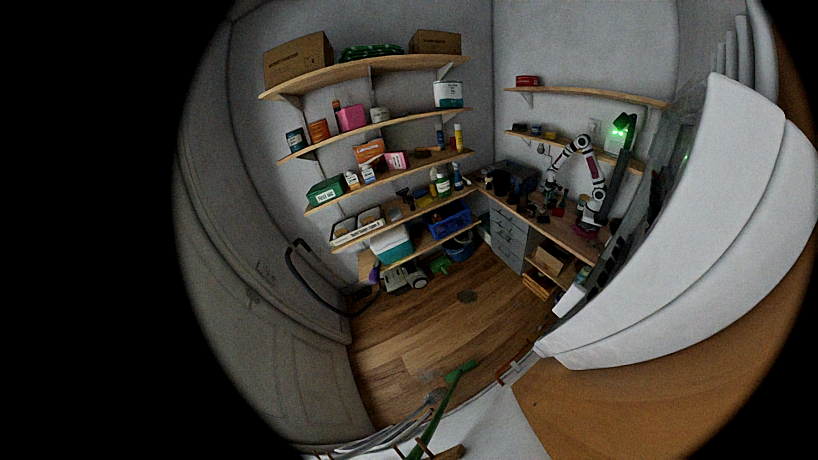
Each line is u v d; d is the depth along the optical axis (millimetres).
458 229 1444
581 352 114
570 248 821
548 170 936
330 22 343
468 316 1177
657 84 475
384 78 804
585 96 830
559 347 149
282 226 570
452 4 764
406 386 581
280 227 556
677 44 282
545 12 698
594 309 86
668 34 288
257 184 361
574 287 105
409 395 523
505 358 865
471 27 971
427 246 1276
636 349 59
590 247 812
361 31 524
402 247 1111
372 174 797
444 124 1265
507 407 191
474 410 303
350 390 342
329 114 654
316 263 840
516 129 1208
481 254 1793
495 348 938
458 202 1613
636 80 554
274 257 411
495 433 93
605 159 713
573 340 119
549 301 1276
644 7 286
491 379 720
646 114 588
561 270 1048
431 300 1283
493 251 1729
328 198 622
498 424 123
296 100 423
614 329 74
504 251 1513
